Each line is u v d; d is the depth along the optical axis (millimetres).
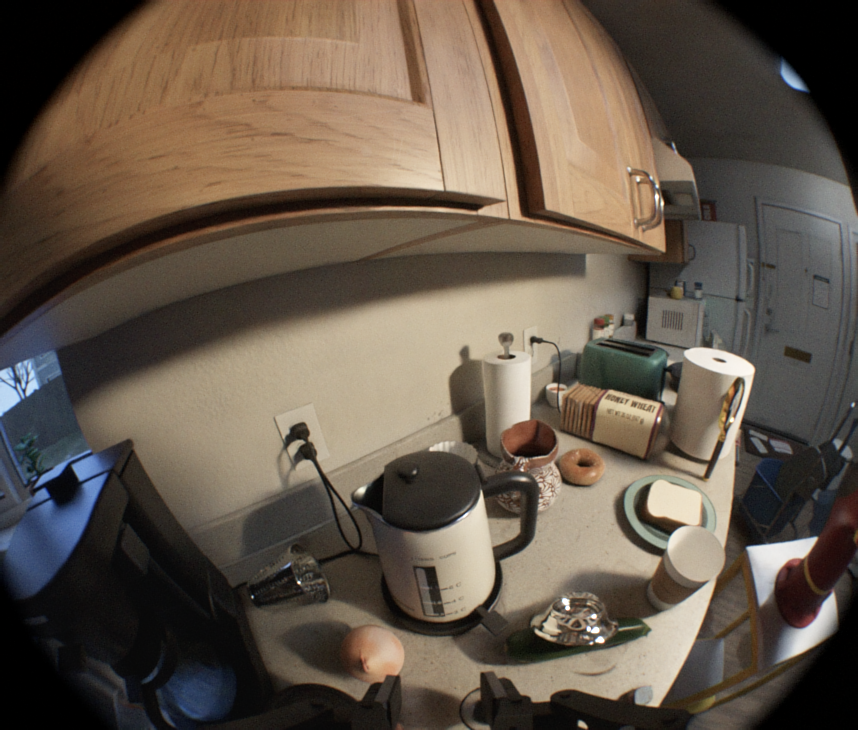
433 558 238
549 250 632
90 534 79
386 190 125
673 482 415
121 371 248
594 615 209
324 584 360
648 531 341
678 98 616
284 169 90
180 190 66
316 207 120
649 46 341
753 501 751
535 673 205
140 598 152
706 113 603
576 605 258
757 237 1072
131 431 269
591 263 954
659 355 596
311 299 414
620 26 300
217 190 76
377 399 532
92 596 52
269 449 423
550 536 408
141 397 276
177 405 316
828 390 702
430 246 374
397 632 287
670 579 205
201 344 325
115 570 104
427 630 272
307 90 79
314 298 417
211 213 87
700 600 200
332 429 489
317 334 435
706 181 1261
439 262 542
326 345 448
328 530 476
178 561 200
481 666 229
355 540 452
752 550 288
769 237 966
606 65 249
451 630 269
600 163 256
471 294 613
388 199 141
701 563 213
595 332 1000
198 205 74
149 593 163
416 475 265
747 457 1261
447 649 258
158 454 302
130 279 96
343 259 366
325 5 53
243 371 374
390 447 556
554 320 851
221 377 354
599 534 384
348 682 212
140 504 176
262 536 417
